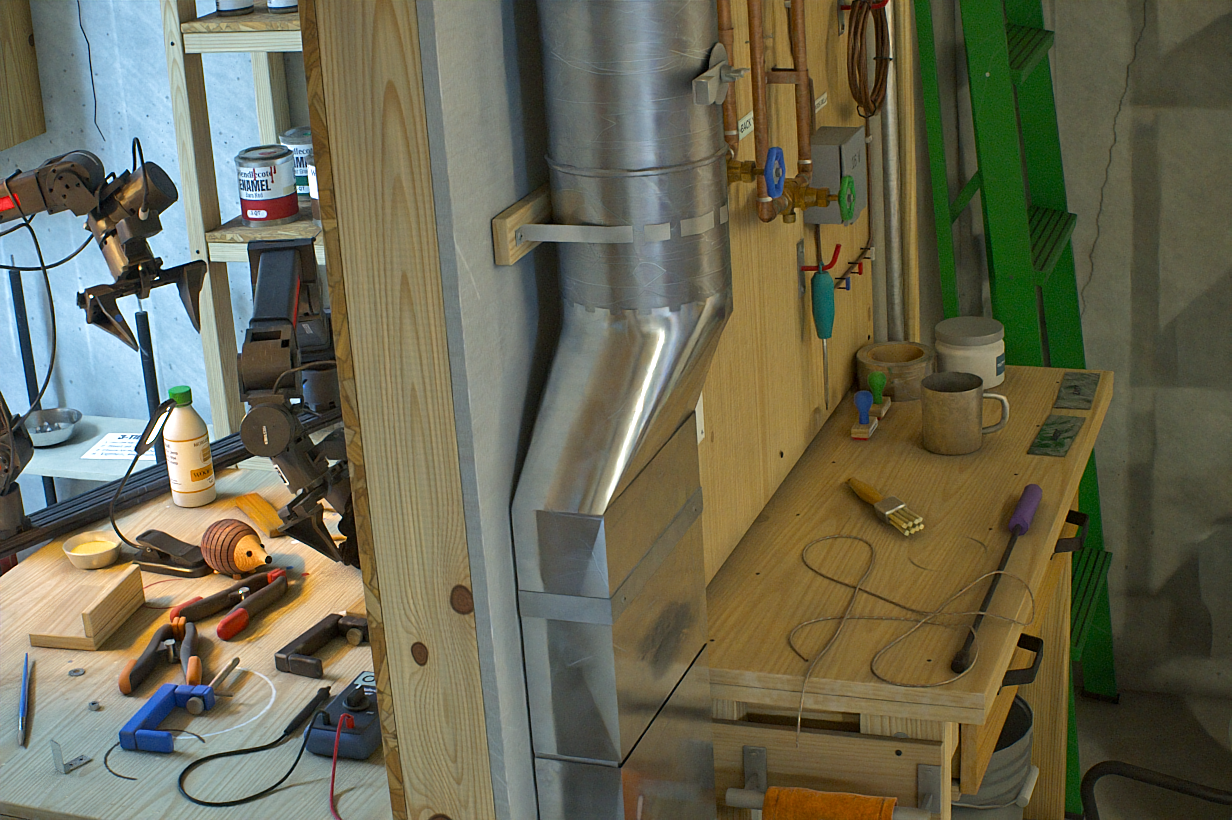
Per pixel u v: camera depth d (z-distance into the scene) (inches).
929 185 133.65
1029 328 126.26
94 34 162.71
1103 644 148.36
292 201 149.41
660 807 78.60
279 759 86.40
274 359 101.57
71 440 168.77
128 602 100.28
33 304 173.83
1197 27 133.57
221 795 83.84
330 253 68.57
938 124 124.40
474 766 73.75
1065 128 139.08
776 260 98.77
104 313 101.03
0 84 161.07
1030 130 136.31
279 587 100.90
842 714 86.98
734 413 93.84
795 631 87.28
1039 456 103.16
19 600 102.94
